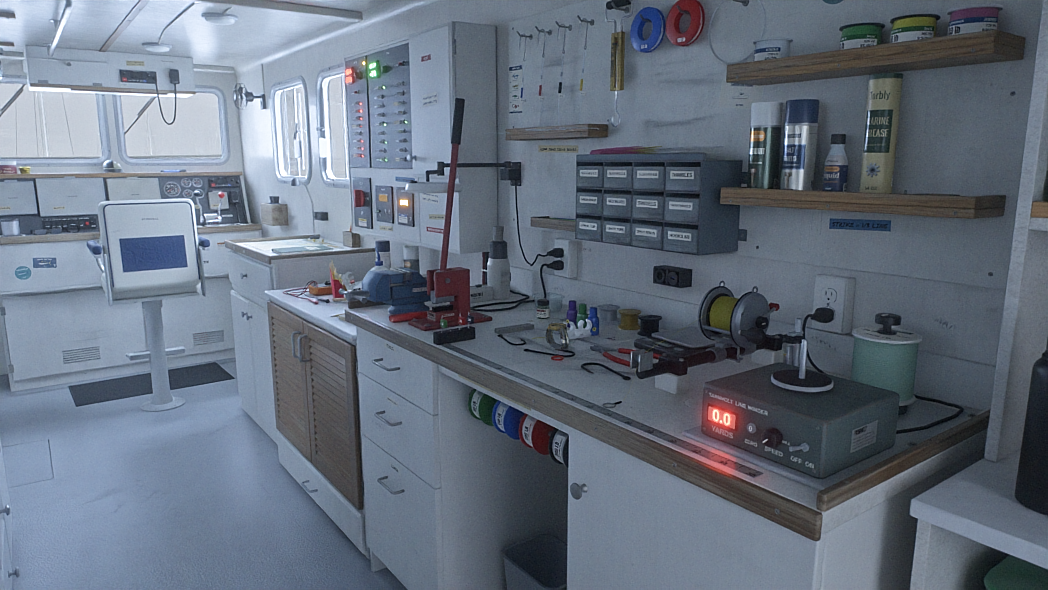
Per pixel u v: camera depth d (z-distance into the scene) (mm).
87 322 4349
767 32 1551
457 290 1948
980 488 974
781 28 1522
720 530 1069
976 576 1079
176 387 4254
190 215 3684
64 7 2721
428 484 1886
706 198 1585
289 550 2477
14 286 4036
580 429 1281
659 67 1815
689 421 1229
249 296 3512
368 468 2221
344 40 3441
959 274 1288
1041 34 949
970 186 1256
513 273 2456
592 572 1340
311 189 4056
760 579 1017
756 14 1568
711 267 1767
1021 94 1177
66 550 2474
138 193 4609
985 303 1269
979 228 1252
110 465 3170
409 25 2892
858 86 1400
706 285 1786
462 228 2437
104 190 4524
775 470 1021
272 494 2895
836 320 1471
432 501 1872
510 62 2335
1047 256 1048
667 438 1150
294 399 2853
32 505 2799
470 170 2420
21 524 2651
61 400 4036
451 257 2826
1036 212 977
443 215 2511
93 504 2808
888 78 1278
